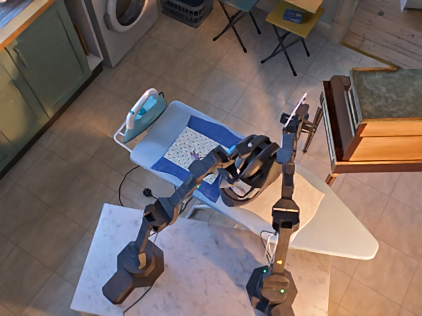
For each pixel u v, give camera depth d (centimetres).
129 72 325.8
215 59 331.0
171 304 179.6
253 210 181.1
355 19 349.5
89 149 295.5
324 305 179.0
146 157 193.0
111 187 282.4
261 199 183.3
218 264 187.1
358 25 346.0
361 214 272.5
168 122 201.4
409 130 181.4
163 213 155.2
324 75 323.2
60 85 282.8
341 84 202.5
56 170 288.4
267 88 318.0
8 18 228.0
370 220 270.7
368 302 248.0
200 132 198.8
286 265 186.7
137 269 178.2
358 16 350.5
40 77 262.5
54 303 249.0
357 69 183.9
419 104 176.6
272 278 167.2
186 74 324.6
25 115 267.4
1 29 224.9
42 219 272.6
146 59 331.5
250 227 177.9
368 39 339.4
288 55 332.3
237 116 307.0
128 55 333.4
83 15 275.4
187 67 327.6
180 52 334.4
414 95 178.7
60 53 267.7
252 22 348.3
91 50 308.5
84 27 287.2
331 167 218.2
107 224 195.8
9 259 261.0
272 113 307.9
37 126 281.4
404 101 177.3
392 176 284.5
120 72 325.9
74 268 258.2
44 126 298.2
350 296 249.6
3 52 227.4
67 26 260.3
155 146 195.6
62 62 273.5
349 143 192.7
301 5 253.9
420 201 276.3
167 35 342.5
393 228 268.2
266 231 163.1
